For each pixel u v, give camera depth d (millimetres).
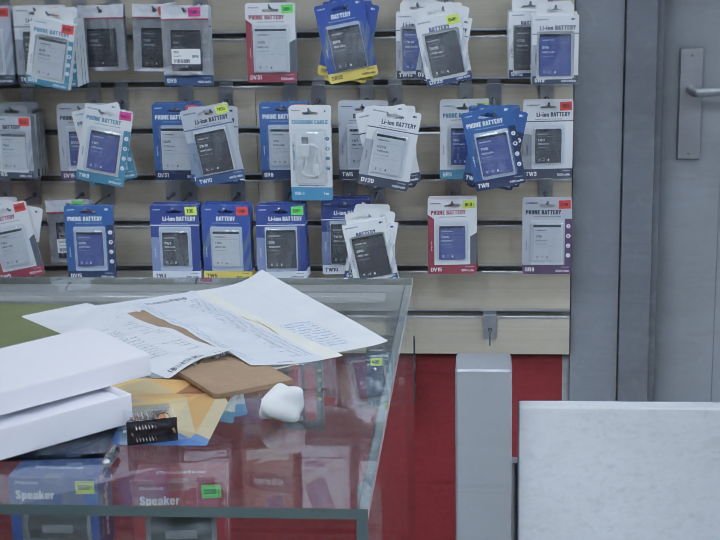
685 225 2830
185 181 2759
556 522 1363
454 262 2660
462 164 2611
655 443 1337
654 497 1350
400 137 2510
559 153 2595
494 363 1333
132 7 2594
